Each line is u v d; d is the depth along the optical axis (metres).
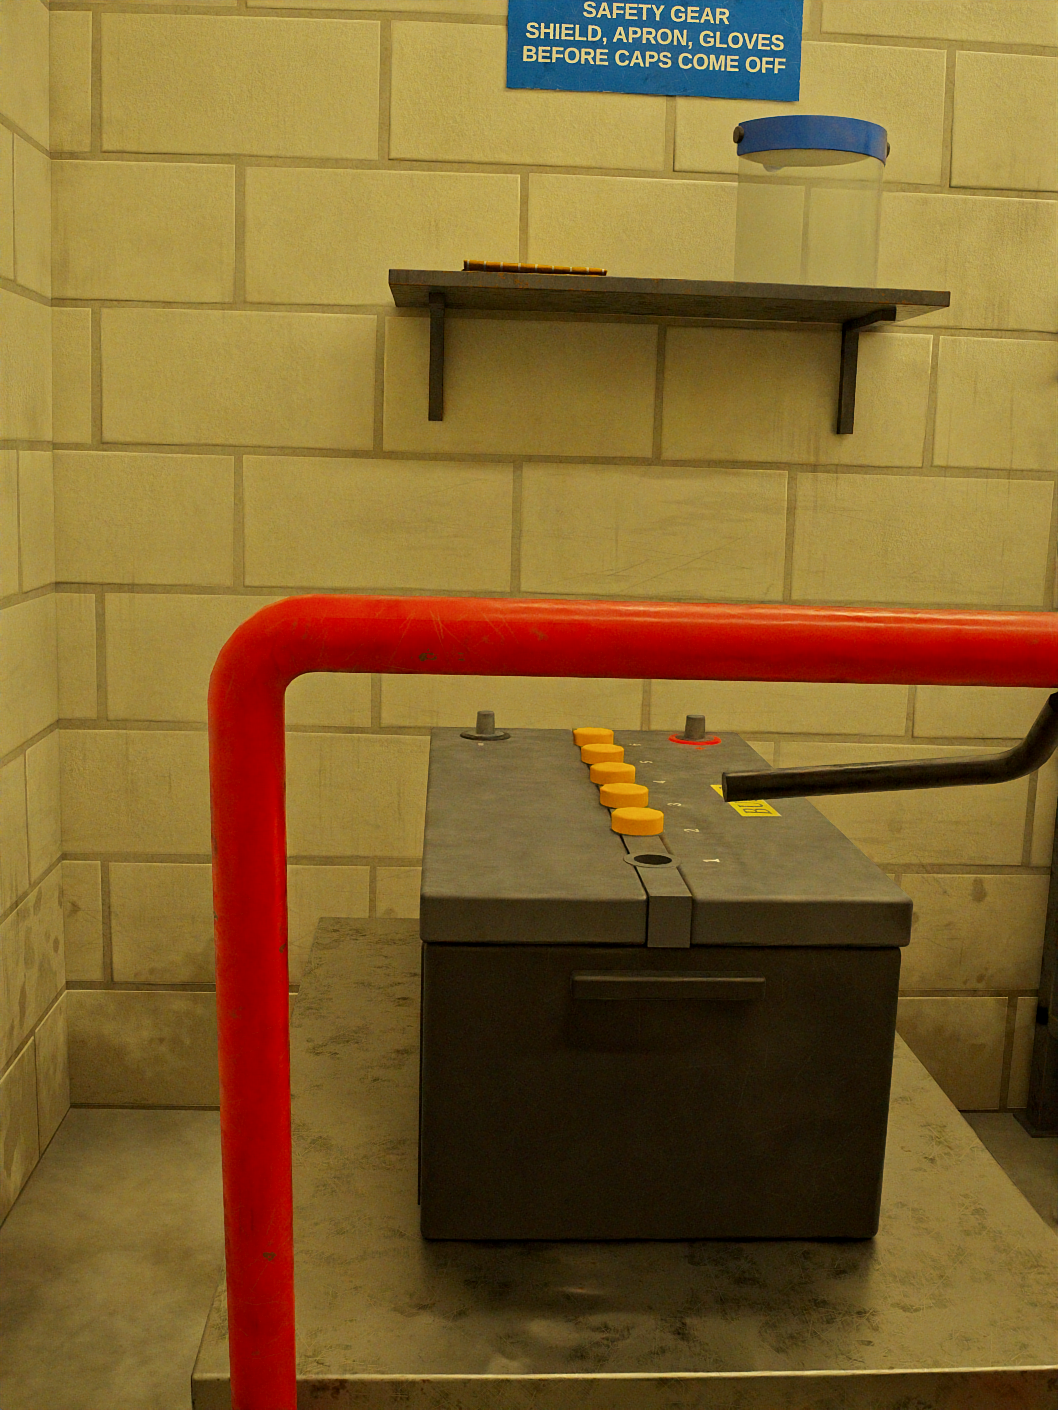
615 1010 0.836
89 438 2.110
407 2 2.031
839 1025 0.845
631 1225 0.859
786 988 0.839
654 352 2.129
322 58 2.038
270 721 0.521
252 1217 0.572
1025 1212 0.907
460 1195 0.850
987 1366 0.745
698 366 2.134
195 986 2.255
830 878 0.868
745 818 1.012
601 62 2.054
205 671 2.174
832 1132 0.856
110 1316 1.723
